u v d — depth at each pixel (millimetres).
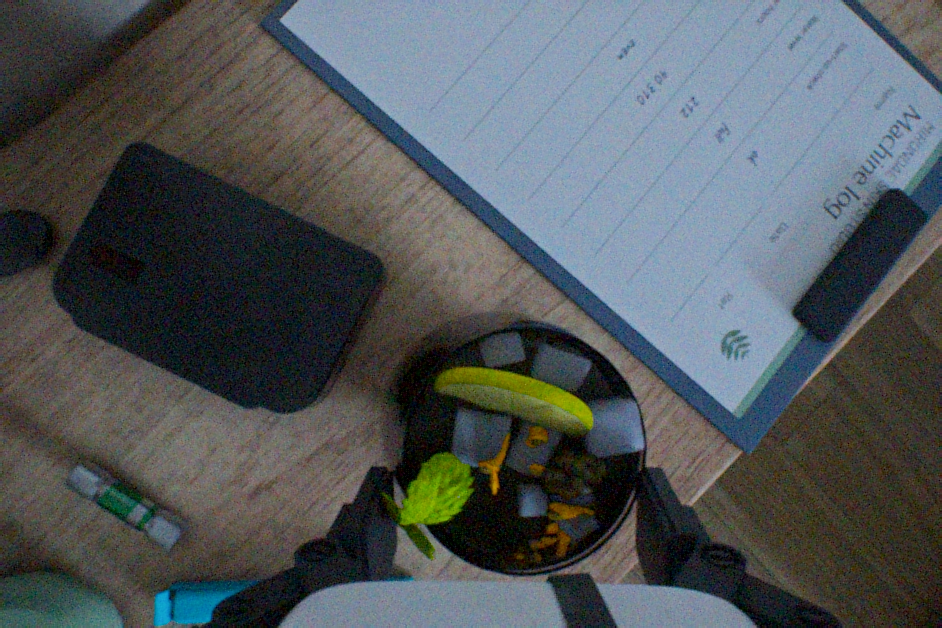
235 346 239
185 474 269
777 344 303
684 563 153
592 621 112
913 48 324
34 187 267
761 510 1114
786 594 140
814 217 309
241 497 272
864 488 1141
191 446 270
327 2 283
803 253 307
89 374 266
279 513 273
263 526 272
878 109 316
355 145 285
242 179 278
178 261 241
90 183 270
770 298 303
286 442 275
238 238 243
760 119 307
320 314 242
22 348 264
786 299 305
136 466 267
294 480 275
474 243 290
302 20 281
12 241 256
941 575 1152
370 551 164
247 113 280
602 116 297
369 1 286
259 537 272
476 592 125
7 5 230
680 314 297
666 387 299
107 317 238
